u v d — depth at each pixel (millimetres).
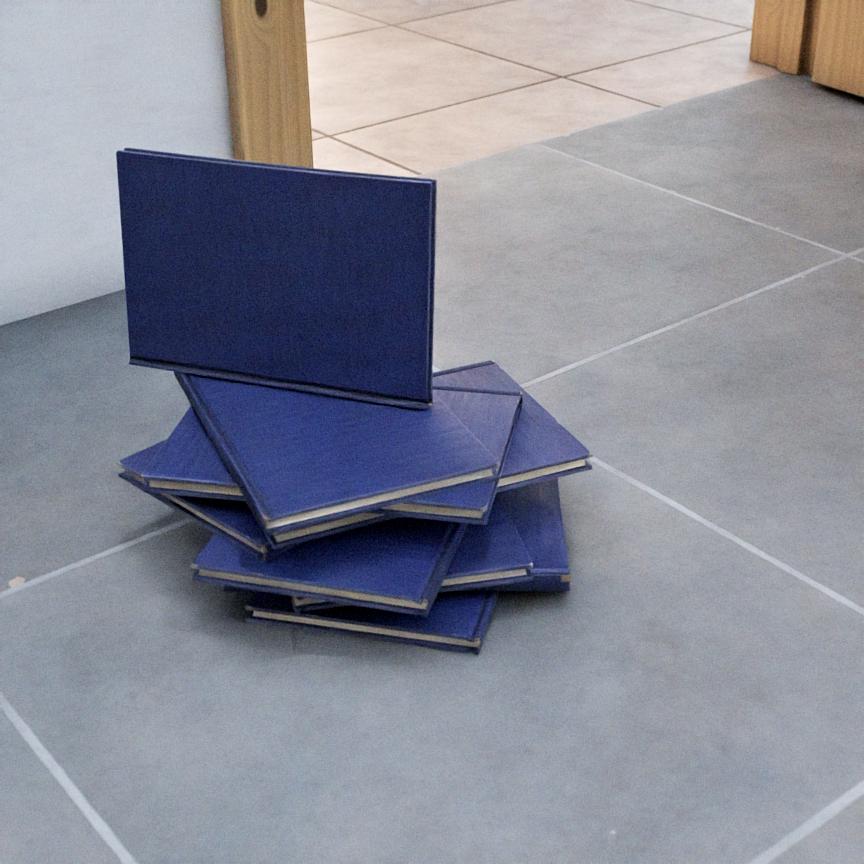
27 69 1044
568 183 1367
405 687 723
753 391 992
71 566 822
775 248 1216
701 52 1770
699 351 1048
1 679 735
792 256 1200
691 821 639
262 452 762
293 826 641
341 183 761
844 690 715
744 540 832
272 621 769
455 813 646
